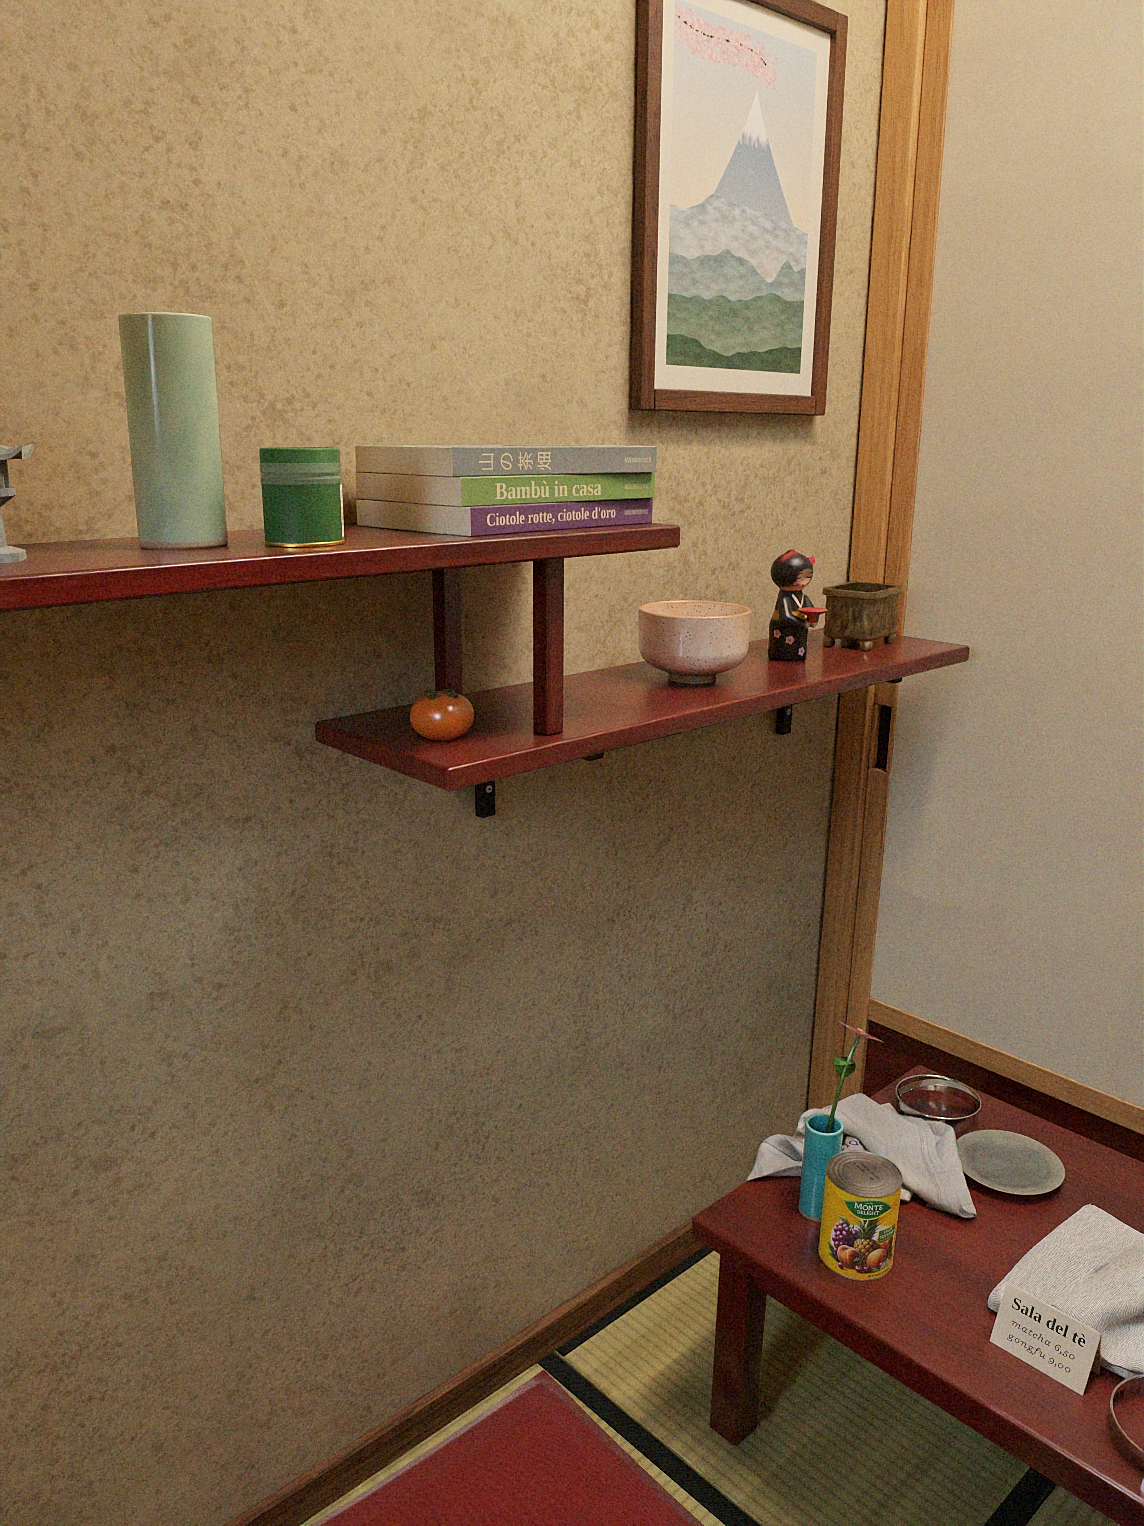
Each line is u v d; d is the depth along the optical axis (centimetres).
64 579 64.0
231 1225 106.3
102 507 84.2
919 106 132.6
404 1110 118.3
